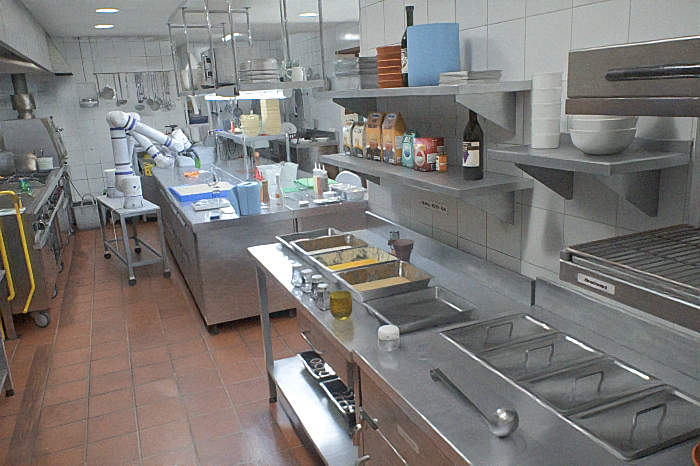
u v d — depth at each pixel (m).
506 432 1.216
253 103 10.229
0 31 3.477
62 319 4.566
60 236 5.848
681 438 1.198
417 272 2.256
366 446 1.749
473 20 2.100
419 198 2.674
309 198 4.507
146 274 5.616
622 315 1.612
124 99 8.117
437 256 2.519
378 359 1.627
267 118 5.617
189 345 3.949
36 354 3.951
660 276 0.980
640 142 1.501
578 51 1.063
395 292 2.116
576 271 1.152
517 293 2.035
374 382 1.614
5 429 3.056
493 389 1.435
